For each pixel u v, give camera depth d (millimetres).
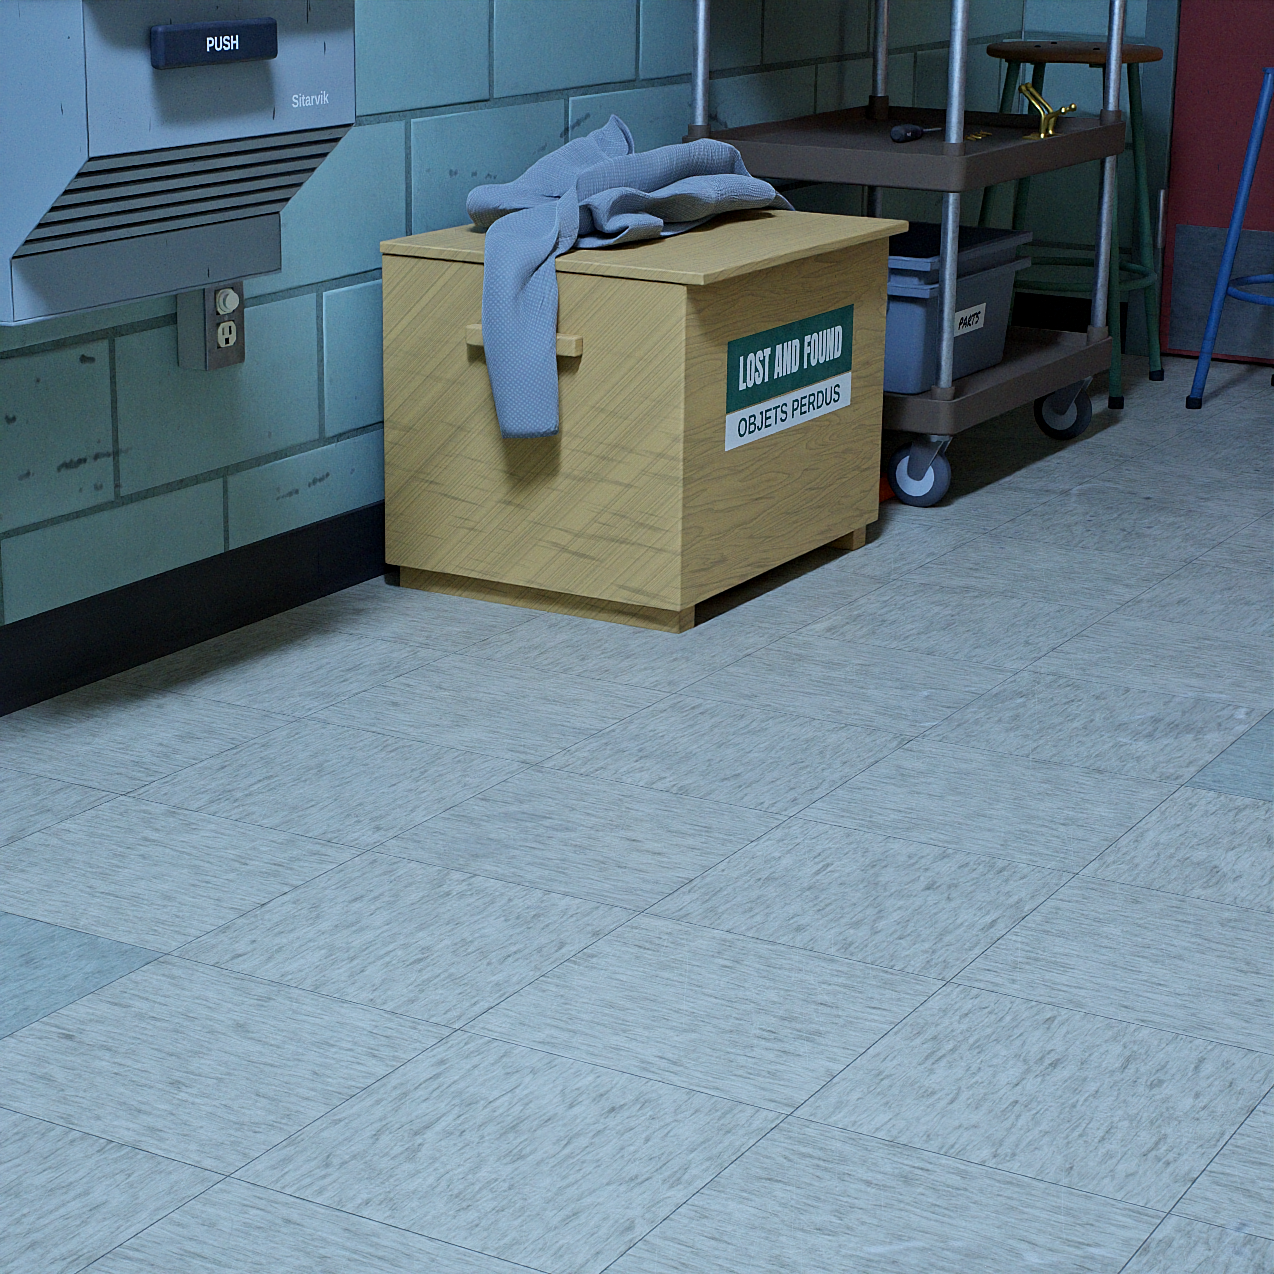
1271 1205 1994
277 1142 2067
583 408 3387
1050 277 5427
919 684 3227
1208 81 5179
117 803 2788
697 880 2604
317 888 2570
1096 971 2406
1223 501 4164
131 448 3196
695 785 2868
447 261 3436
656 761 2941
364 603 3534
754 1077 2188
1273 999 2353
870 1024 2291
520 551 3483
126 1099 2134
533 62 3824
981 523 4005
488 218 3533
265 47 2664
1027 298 5457
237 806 2784
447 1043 2242
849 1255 1914
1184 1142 2089
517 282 3322
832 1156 2058
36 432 3048
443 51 3628
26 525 3060
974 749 2996
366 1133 2083
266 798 2809
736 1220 1960
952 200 3924
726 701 3151
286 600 3497
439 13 3608
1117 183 5315
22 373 3014
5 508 3022
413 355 3495
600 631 3424
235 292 3247
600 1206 1977
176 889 2562
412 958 2412
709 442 3390
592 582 3440
